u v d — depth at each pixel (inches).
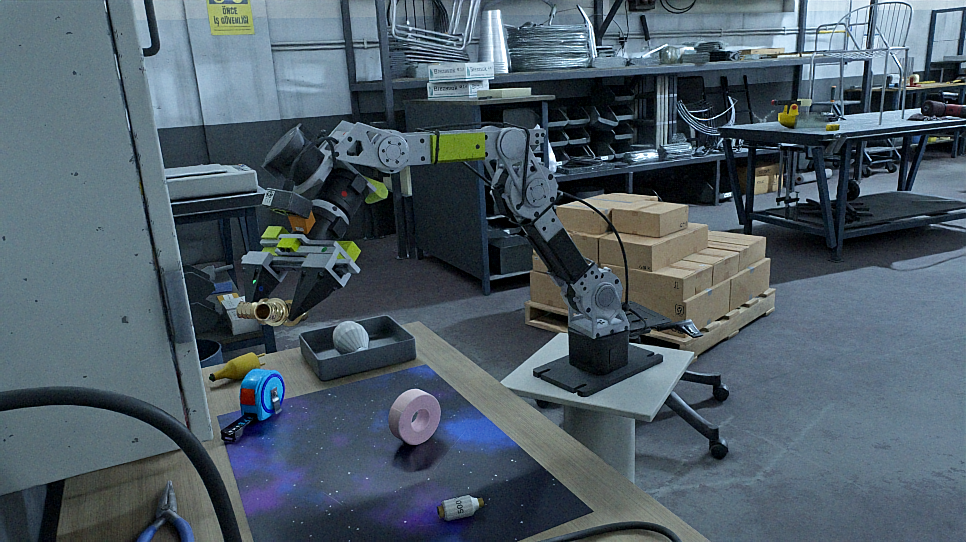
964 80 308.36
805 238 190.68
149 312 22.30
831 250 177.38
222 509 11.26
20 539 27.33
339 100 208.13
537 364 49.00
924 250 172.68
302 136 34.38
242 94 193.15
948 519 73.07
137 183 21.30
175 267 22.35
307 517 29.97
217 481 11.12
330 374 43.64
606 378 45.25
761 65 238.42
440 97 172.19
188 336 22.66
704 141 278.45
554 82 240.64
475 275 158.99
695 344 114.33
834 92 193.13
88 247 21.08
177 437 10.64
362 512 30.10
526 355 121.94
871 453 85.98
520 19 229.32
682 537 27.41
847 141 158.54
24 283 20.52
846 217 173.97
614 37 246.64
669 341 114.09
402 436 34.53
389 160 35.82
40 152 19.97
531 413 38.12
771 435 91.40
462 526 28.78
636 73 215.18
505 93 154.71
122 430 22.74
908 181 213.27
